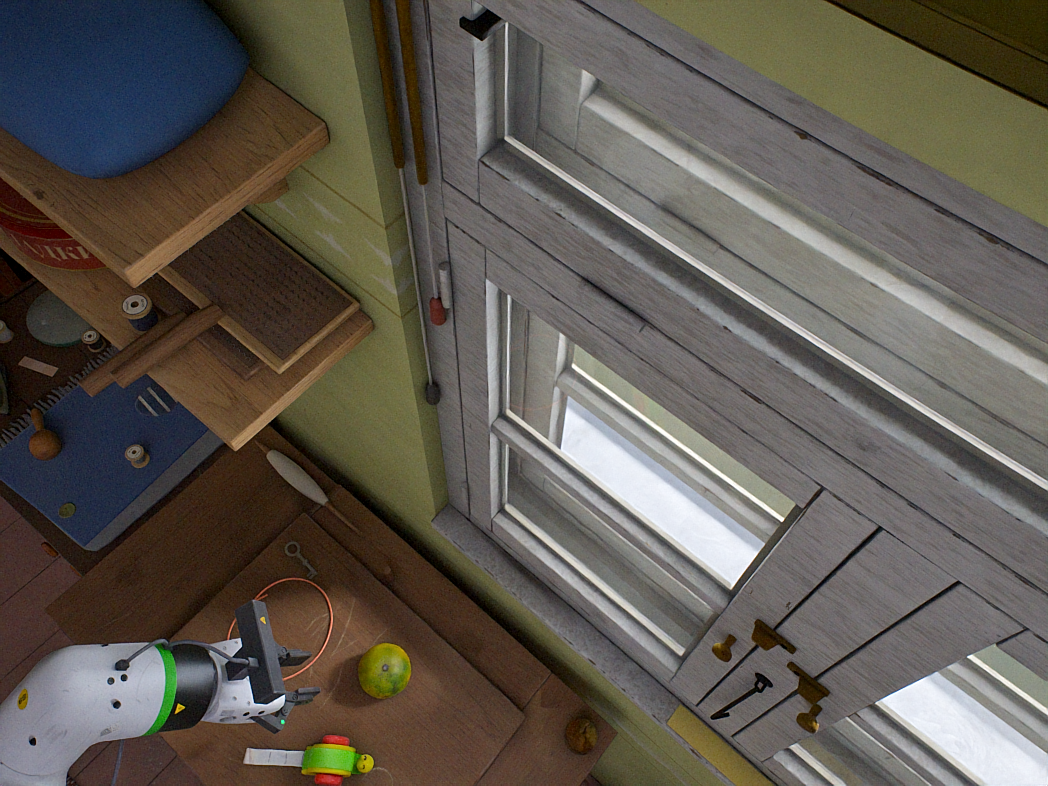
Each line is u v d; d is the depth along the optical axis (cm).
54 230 93.3
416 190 77.0
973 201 41.6
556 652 147.1
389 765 136.1
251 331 92.7
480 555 136.8
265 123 72.6
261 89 74.3
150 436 167.9
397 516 160.2
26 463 164.9
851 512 65.3
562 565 128.0
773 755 116.9
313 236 92.7
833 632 80.5
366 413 126.4
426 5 59.2
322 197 84.1
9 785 101.0
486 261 77.2
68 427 168.5
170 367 94.0
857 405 57.7
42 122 62.3
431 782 135.1
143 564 154.0
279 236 99.9
